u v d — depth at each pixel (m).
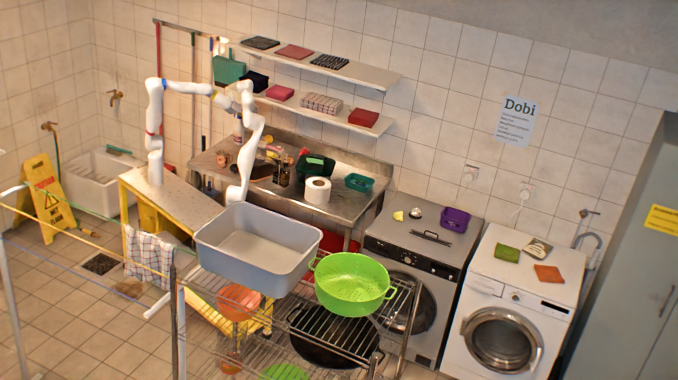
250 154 3.456
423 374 3.897
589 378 3.602
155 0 4.400
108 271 4.393
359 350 2.302
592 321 3.438
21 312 3.969
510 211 3.884
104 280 4.312
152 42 4.574
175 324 2.293
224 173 3.966
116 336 3.884
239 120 4.238
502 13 3.403
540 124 3.570
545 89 3.475
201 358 3.808
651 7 3.081
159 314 4.090
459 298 3.608
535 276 3.478
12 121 4.407
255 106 3.856
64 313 4.003
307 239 2.314
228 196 3.439
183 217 3.723
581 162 3.559
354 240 4.325
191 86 3.692
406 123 3.943
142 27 4.555
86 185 4.815
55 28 4.495
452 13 3.523
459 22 3.527
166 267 2.758
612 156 3.469
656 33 3.119
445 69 3.680
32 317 3.942
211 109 4.529
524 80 3.504
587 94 3.387
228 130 4.611
